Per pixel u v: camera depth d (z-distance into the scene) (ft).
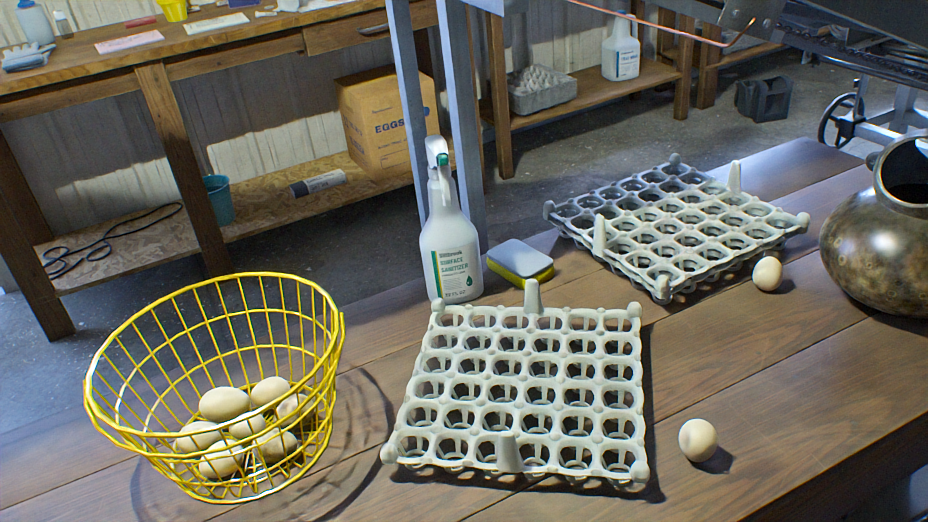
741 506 2.607
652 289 3.555
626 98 12.422
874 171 3.193
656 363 3.279
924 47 4.584
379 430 3.120
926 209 3.006
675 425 2.959
